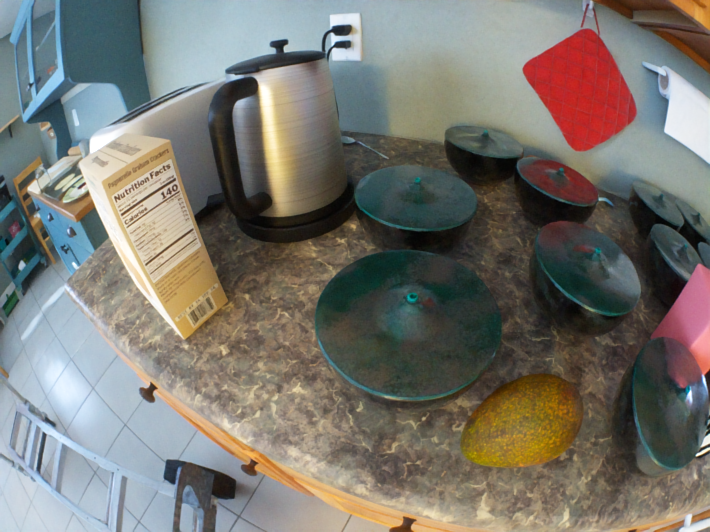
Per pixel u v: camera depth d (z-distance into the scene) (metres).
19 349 1.216
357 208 0.338
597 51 0.332
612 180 0.497
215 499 0.679
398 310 0.223
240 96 0.274
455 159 0.468
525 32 0.402
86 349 1.306
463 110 0.571
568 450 0.198
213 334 0.311
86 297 0.351
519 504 0.174
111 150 0.231
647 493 0.129
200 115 0.394
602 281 0.237
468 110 0.566
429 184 0.357
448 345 0.206
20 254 1.722
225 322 0.323
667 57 0.239
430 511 0.186
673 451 0.103
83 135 1.221
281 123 0.325
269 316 0.328
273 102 0.308
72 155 1.256
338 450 0.226
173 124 0.357
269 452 0.230
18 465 0.480
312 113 0.334
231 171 0.296
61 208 0.743
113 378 1.198
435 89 0.565
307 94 0.317
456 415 0.242
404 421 0.242
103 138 0.304
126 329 0.313
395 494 0.197
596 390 0.234
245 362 0.288
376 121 0.667
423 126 0.631
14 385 0.997
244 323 0.322
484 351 0.201
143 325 0.318
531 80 0.454
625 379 0.178
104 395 1.121
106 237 0.842
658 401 0.140
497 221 0.433
